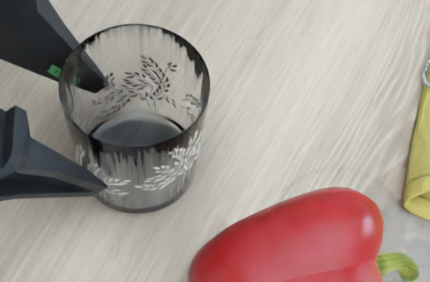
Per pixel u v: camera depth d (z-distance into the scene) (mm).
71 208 618
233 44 673
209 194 624
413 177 621
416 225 617
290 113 650
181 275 601
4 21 592
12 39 600
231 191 625
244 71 663
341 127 646
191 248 608
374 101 655
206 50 670
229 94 656
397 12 686
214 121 647
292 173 631
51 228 612
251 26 679
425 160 626
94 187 582
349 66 666
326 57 669
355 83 661
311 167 633
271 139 642
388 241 612
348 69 665
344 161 636
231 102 653
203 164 633
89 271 601
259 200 623
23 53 607
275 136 643
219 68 664
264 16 683
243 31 677
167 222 615
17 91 654
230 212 619
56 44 601
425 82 657
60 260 603
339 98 656
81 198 622
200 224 615
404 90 659
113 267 602
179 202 621
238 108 651
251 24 680
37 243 608
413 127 647
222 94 656
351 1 689
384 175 632
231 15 683
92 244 608
